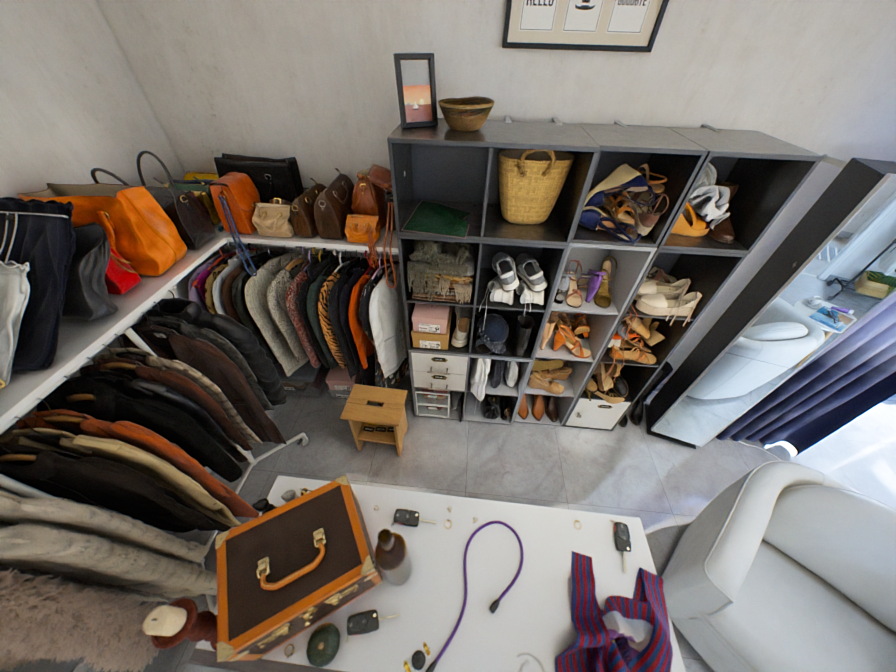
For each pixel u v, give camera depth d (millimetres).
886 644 1173
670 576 1378
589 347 1828
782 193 1114
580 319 1787
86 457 926
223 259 1745
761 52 1143
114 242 1098
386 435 2012
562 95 1282
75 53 1166
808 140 1308
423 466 2022
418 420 2257
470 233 1290
